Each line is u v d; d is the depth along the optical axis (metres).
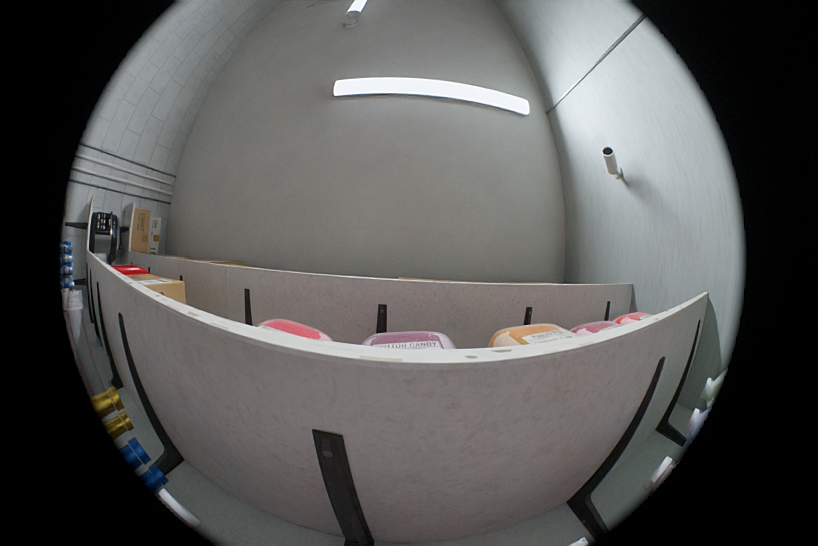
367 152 1.016
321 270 1.016
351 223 1.016
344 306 0.507
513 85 1.016
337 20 1.016
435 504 0.100
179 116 0.801
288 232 1.016
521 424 0.100
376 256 1.016
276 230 1.016
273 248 1.016
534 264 1.016
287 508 0.100
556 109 0.908
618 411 0.100
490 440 0.100
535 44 0.822
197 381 0.100
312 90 1.016
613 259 0.638
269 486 0.100
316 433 0.097
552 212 1.016
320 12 1.016
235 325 0.111
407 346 0.241
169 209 1.016
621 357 0.100
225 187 1.016
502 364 0.100
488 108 1.016
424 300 0.507
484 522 0.100
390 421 0.100
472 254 1.016
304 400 0.100
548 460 0.100
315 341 0.114
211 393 0.100
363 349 0.112
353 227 1.016
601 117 0.561
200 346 0.100
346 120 1.016
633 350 0.100
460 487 0.100
